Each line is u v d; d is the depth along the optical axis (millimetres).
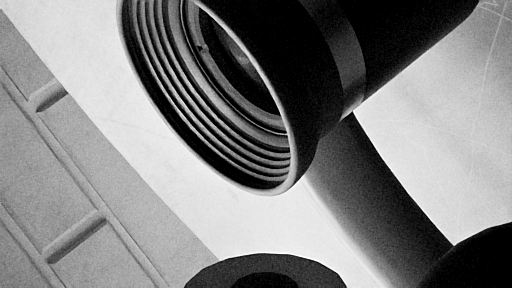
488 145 290
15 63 1183
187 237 1203
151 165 440
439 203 319
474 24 268
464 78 282
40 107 1190
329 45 204
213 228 432
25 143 1169
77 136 1188
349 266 375
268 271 119
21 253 1144
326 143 286
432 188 317
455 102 289
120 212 1186
